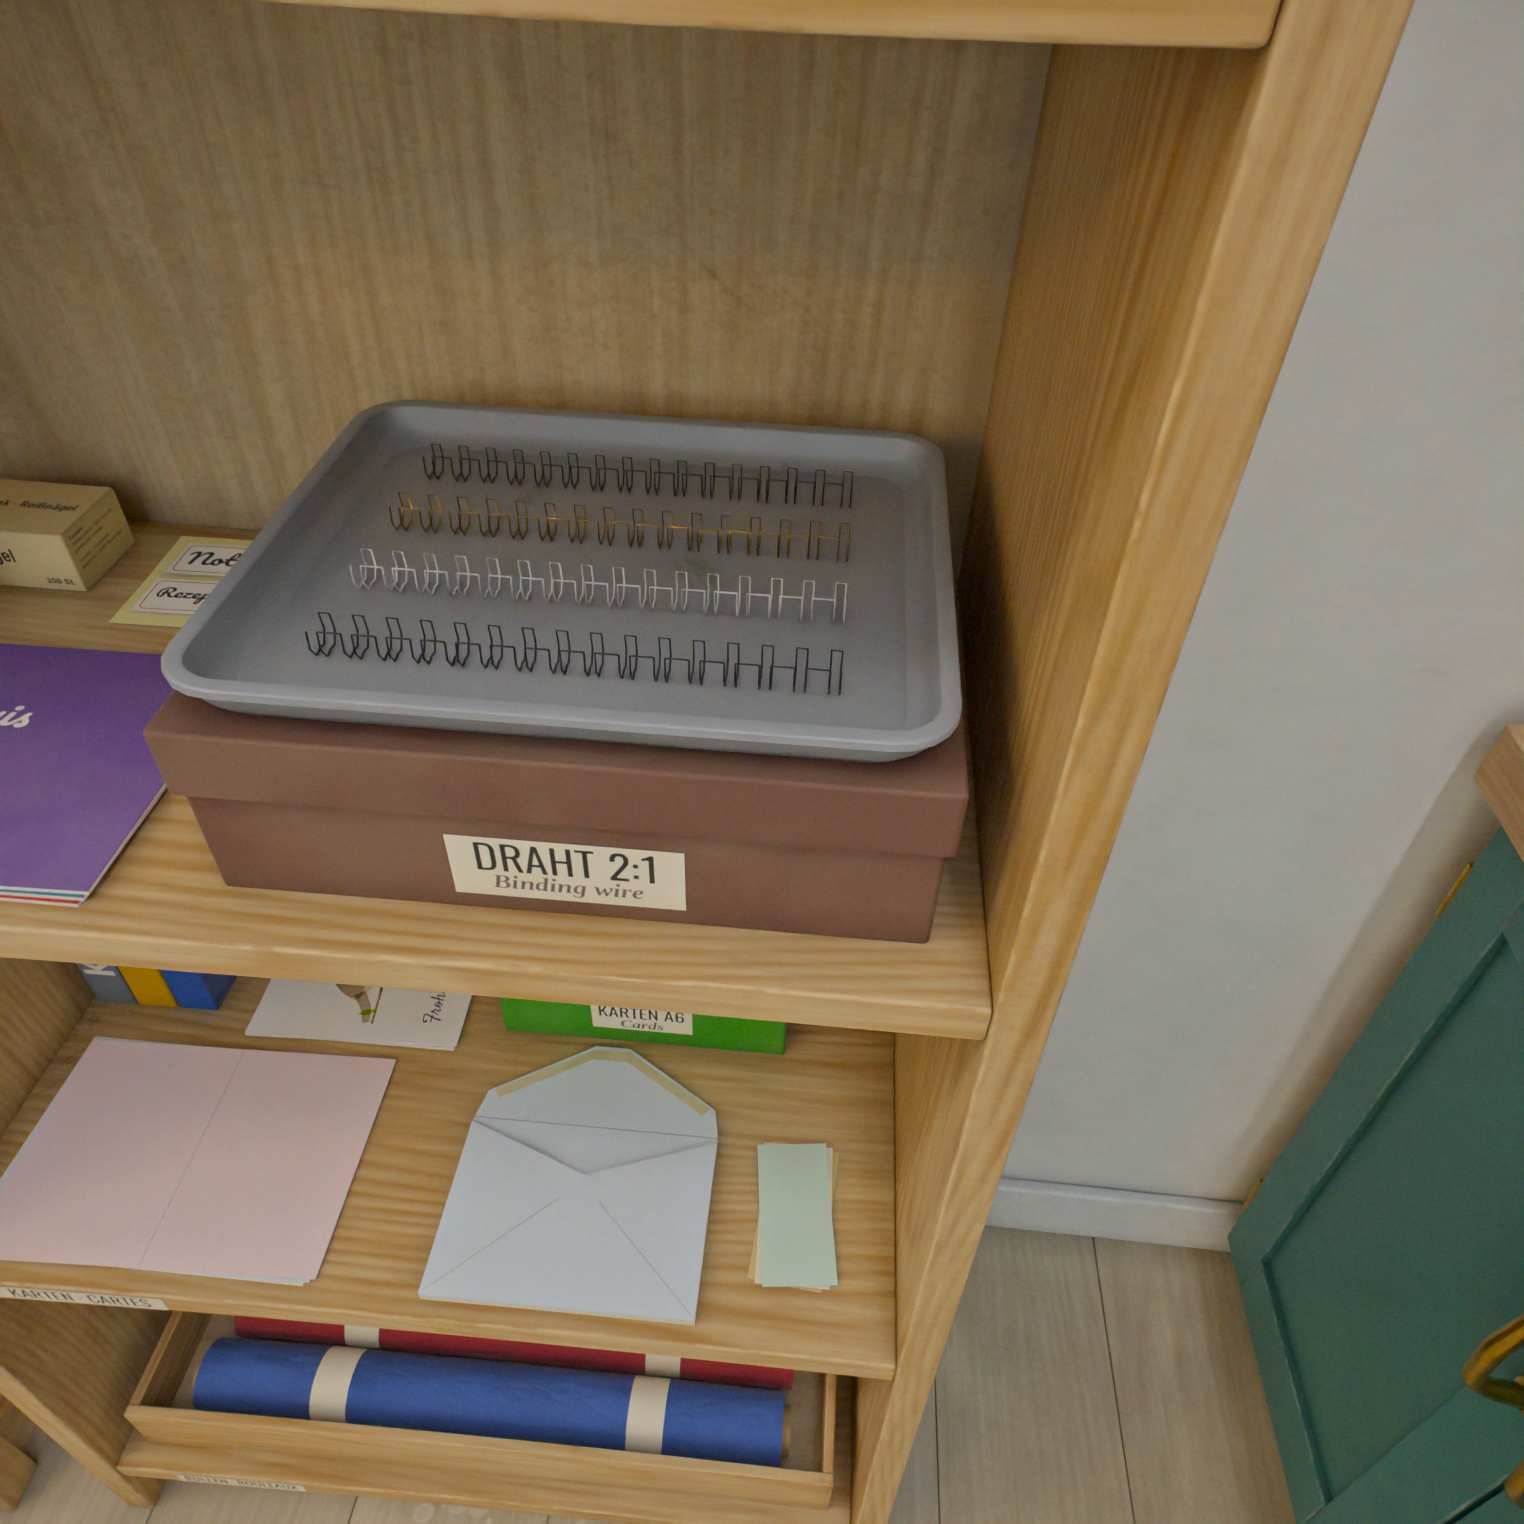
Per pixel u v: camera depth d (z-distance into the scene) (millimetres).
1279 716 703
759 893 421
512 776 386
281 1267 670
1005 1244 1138
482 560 468
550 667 406
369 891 440
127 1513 958
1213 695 697
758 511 504
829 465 534
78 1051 778
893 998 414
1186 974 878
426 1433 860
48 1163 716
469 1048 785
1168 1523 968
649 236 520
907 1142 668
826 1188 713
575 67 478
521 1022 788
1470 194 505
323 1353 906
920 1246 573
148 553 624
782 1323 654
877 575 467
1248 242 229
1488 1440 676
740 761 385
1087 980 894
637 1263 670
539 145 499
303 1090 756
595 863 417
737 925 434
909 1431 696
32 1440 997
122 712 513
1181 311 249
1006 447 488
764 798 383
